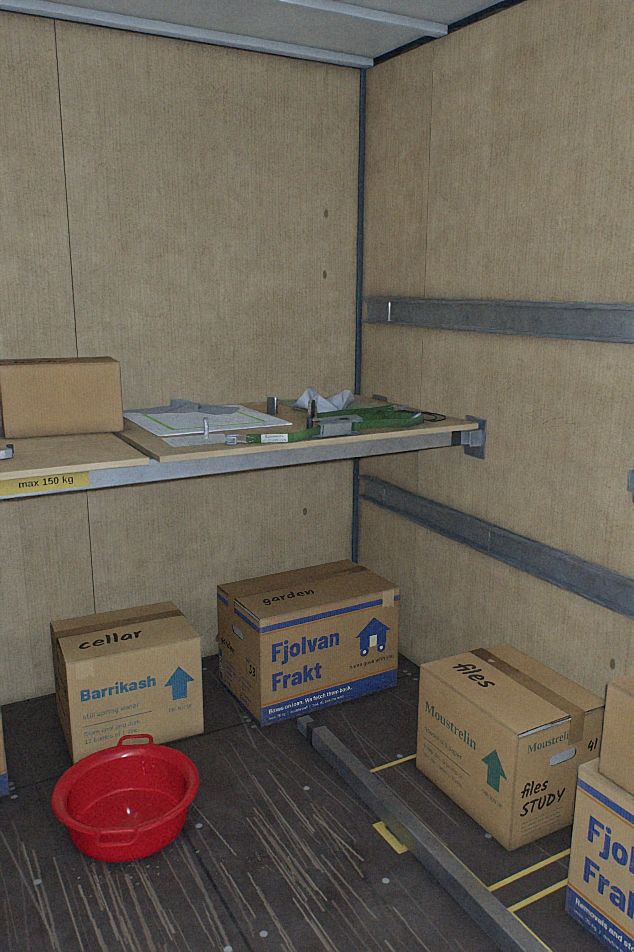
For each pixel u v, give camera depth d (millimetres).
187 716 2458
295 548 3097
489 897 1756
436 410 2663
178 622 2515
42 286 2427
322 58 2664
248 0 2196
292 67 2673
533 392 2254
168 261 2605
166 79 2478
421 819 2098
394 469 2929
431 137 2524
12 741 2444
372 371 2985
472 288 2433
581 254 2046
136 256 2549
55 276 2440
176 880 1878
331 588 2686
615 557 2060
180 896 1829
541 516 2282
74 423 2160
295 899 1822
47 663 2694
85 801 2128
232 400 2827
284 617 2484
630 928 1630
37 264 2407
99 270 2501
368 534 3146
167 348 2666
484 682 2146
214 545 2916
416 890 1852
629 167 1888
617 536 2046
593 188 1988
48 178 2370
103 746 2351
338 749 2312
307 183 2791
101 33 2357
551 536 2256
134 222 2523
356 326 3012
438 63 2454
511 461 2367
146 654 2348
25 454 1917
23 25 2252
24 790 2208
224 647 2731
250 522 2971
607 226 1964
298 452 2164
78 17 2267
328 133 2790
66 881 1873
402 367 2810
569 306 2062
